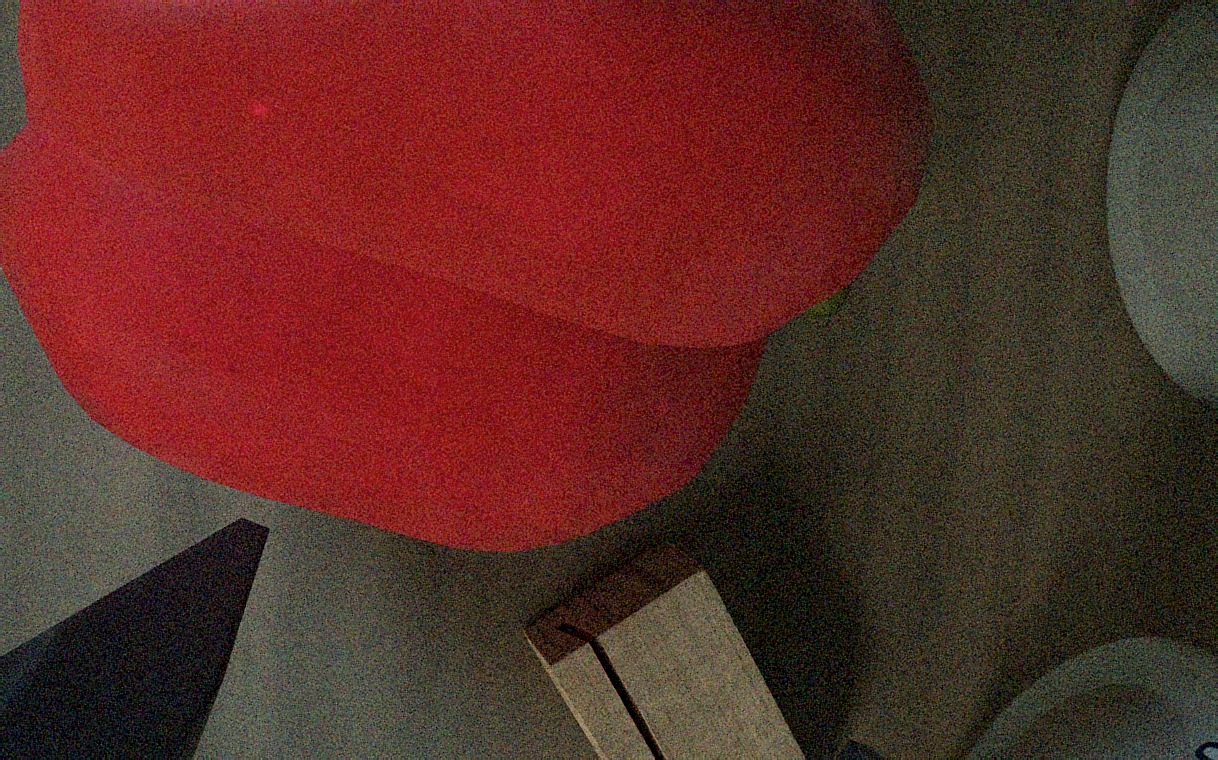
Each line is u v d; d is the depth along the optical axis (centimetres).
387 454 10.8
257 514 16.7
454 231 10.1
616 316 10.8
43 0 10.1
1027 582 20.9
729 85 10.0
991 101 19.3
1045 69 19.5
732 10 10.0
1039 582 21.0
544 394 10.7
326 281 10.2
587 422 10.9
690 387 11.5
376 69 9.5
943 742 20.9
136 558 16.2
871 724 20.4
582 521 11.7
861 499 19.6
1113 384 20.9
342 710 17.4
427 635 17.7
